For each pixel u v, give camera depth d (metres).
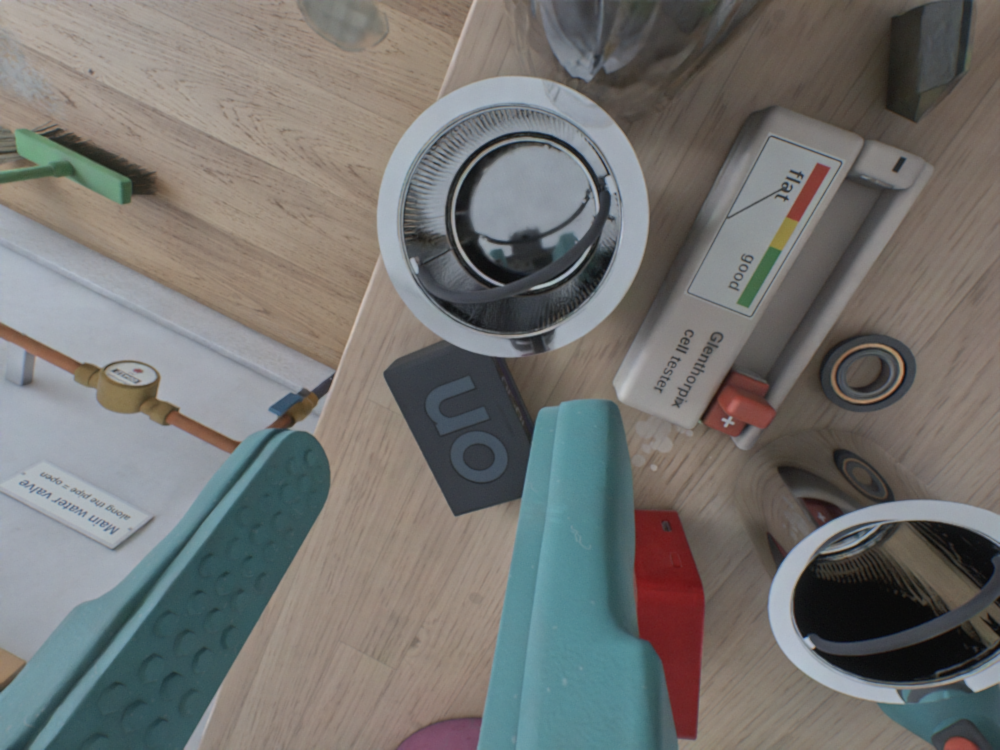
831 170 0.177
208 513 0.075
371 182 1.090
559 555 0.051
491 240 0.229
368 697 0.337
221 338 1.157
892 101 0.173
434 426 0.238
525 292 0.233
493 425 0.232
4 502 0.642
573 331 0.165
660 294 0.218
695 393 0.210
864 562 0.232
